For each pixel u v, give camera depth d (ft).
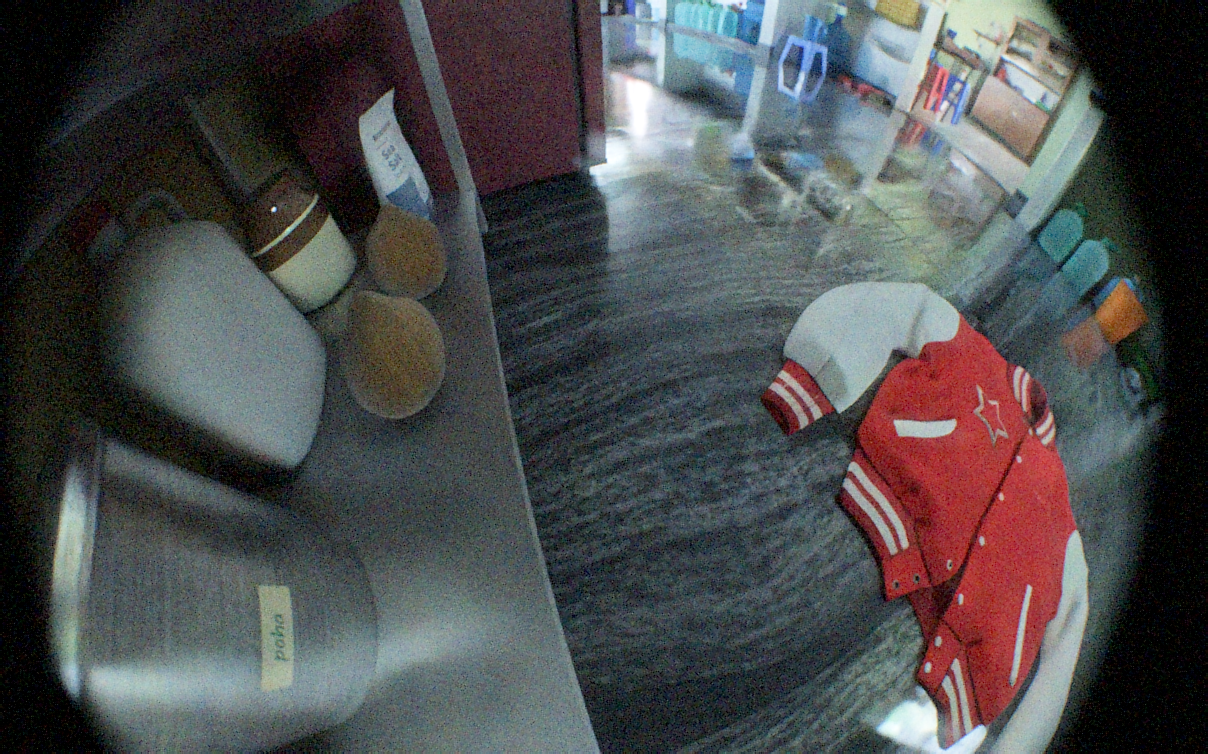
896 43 3.293
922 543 0.844
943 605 0.721
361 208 1.758
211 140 0.748
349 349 0.703
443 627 0.652
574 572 1.044
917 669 0.639
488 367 1.002
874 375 1.206
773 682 0.773
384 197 1.069
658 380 1.376
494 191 2.030
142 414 0.396
